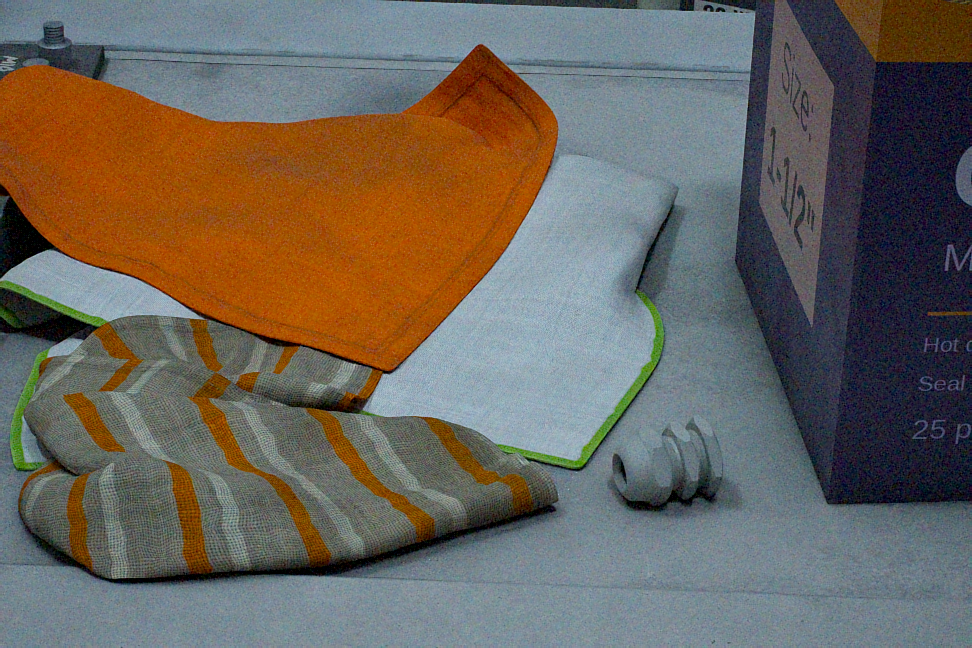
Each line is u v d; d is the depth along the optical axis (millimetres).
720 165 1067
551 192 993
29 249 975
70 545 758
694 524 801
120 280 909
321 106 1117
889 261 770
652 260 979
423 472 814
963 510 813
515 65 1163
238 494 764
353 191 991
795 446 848
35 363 882
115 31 1181
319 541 763
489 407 864
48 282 903
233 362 866
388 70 1159
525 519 801
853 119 765
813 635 735
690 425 815
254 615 738
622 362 895
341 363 886
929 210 762
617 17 1215
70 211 948
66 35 1174
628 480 800
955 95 743
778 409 872
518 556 781
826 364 812
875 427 801
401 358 890
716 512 808
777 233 889
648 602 749
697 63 1163
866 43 746
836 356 797
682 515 806
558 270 933
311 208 977
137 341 874
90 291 903
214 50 1166
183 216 966
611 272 924
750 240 946
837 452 804
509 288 933
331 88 1137
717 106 1128
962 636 737
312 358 884
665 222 1012
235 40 1174
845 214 779
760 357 907
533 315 913
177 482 757
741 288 959
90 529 756
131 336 877
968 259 772
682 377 892
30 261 912
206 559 751
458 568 774
